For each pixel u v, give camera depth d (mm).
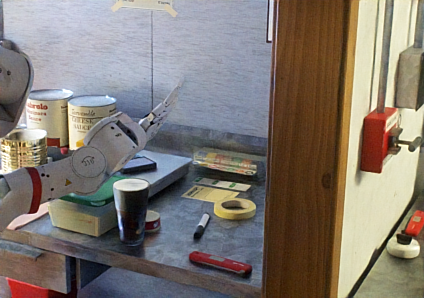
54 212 1932
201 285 1734
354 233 1648
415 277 1722
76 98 2525
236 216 2017
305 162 1431
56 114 2512
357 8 1365
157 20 2479
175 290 2725
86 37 2618
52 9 2650
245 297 1690
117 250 1828
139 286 2793
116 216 1946
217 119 2476
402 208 2126
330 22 1341
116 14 2542
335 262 1486
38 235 1914
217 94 2452
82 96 2556
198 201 2141
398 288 1671
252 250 1842
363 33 1474
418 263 1791
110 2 2540
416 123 2132
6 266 1997
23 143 2170
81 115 2433
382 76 1583
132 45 2545
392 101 1803
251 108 2412
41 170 1570
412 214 2079
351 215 1600
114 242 1871
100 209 1918
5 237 1966
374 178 1748
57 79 2718
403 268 1764
